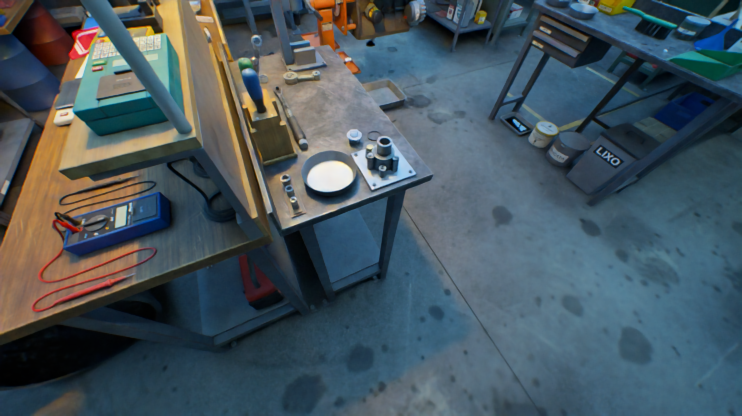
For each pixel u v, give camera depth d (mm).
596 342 1300
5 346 999
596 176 1750
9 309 495
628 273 1517
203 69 634
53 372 1063
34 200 639
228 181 447
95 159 323
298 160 742
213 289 1232
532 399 1159
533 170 1980
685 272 1530
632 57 2724
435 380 1190
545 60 2014
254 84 571
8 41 1959
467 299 1406
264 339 1268
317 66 1035
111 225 564
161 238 589
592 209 1780
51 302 504
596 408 1146
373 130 828
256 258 713
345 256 1347
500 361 1241
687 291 1464
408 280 1458
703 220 1752
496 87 2646
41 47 2530
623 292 1451
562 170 1988
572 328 1335
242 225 536
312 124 837
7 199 1700
